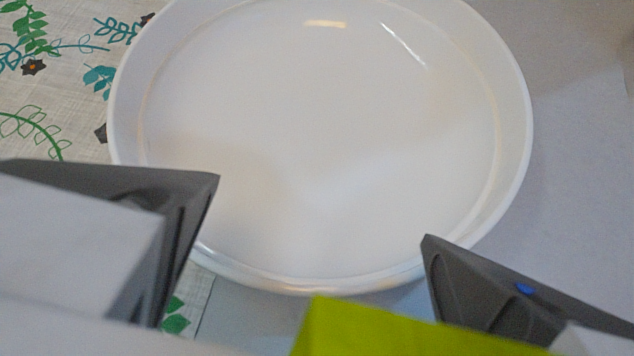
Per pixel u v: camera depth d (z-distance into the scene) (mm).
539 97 256
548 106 252
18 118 247
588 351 64
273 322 193
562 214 219
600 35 281
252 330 191
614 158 235
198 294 198
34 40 277
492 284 92
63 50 273
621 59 270
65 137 241
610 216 218
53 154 235
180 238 81
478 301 96
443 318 110
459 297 104
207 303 197
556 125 246
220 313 195
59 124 245
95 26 283
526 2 296
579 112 250
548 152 237
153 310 74
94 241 52
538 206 221
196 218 97
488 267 106
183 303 196
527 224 216
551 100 255
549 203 222
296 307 196
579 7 294
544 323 74
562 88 259
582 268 205
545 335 73
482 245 211
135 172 93
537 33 282
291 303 197
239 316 194
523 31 283
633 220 217
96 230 54
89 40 277
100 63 268
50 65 267
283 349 187
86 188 69
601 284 201
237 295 199
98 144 238
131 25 284
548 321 74
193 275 202
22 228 51
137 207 66
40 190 58
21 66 266
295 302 197
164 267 77
